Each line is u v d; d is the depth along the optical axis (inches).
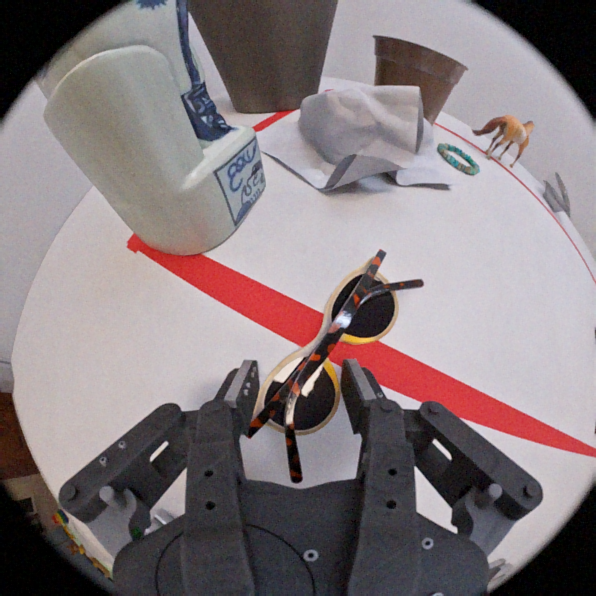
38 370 4.12
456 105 10.68
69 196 7.12
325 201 6.18
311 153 7.08
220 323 4.93
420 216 6.02
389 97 3.51
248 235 5.78
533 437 2.92
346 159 4.70
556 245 6.10
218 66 5.78
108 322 4.99
